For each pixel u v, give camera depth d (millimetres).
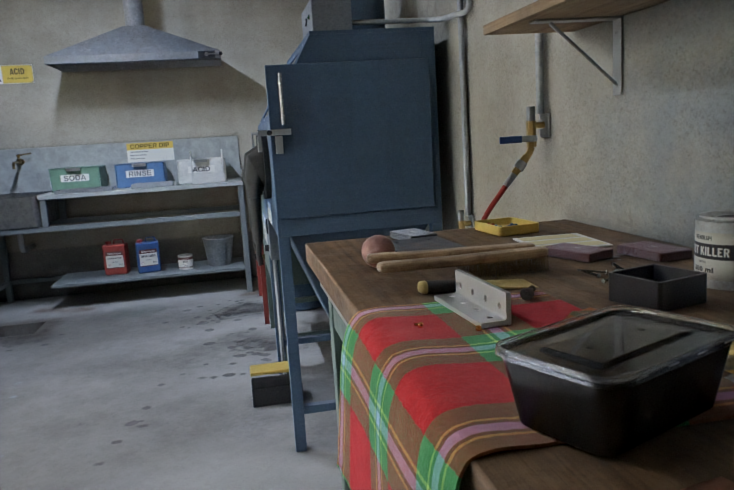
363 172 2376
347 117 2338
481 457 496
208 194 5598
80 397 3194
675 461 474
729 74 1099
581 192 1592
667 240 1292
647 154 1329
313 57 2303
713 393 537
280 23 5517
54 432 2815
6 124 5233
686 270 879
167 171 5496
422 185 2424
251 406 2949
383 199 2403
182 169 5187
